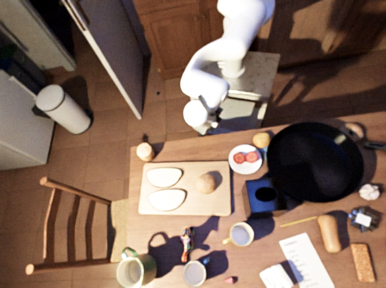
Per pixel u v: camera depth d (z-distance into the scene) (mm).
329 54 1810
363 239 753
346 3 1434
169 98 2113
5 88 1713
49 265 833
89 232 1124
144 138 1994
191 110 597
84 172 1980
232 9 590
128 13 1969
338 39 1682
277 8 1446
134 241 899
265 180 752
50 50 2283
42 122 2056
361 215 753
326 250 761
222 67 1196
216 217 873
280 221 823
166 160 1010
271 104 1878
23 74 2224
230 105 1574
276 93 1909
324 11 1476
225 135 1001
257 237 818
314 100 1815
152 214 927
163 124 2012
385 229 751
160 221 910
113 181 1890
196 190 907
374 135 875
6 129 1681
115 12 1722
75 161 2045
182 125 1969
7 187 2082
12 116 1746
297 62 1943
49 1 3207
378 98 1718
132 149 1068
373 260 726
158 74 2256
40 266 797
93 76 2430
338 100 1775
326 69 1903
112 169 1936
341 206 803
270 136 957
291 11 1465
